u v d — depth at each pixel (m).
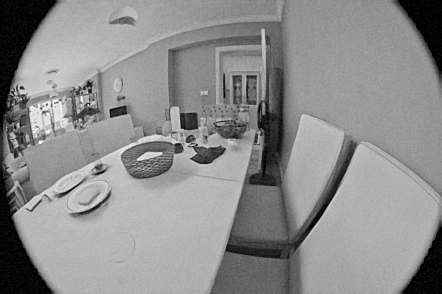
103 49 1.932
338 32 0.332
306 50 0.794
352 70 0.324
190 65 2.579
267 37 1.941
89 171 0.485
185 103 2.914
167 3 1.204
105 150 0.855
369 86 0.251
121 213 0.296
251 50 2.241
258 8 1.491
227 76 4.188
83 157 0.653
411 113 0.108
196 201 0.378
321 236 0.283
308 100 0.889
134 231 0.251
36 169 0.276
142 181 0.458
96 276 0.111
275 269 0.386
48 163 0.372
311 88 0.807
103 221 0.251
